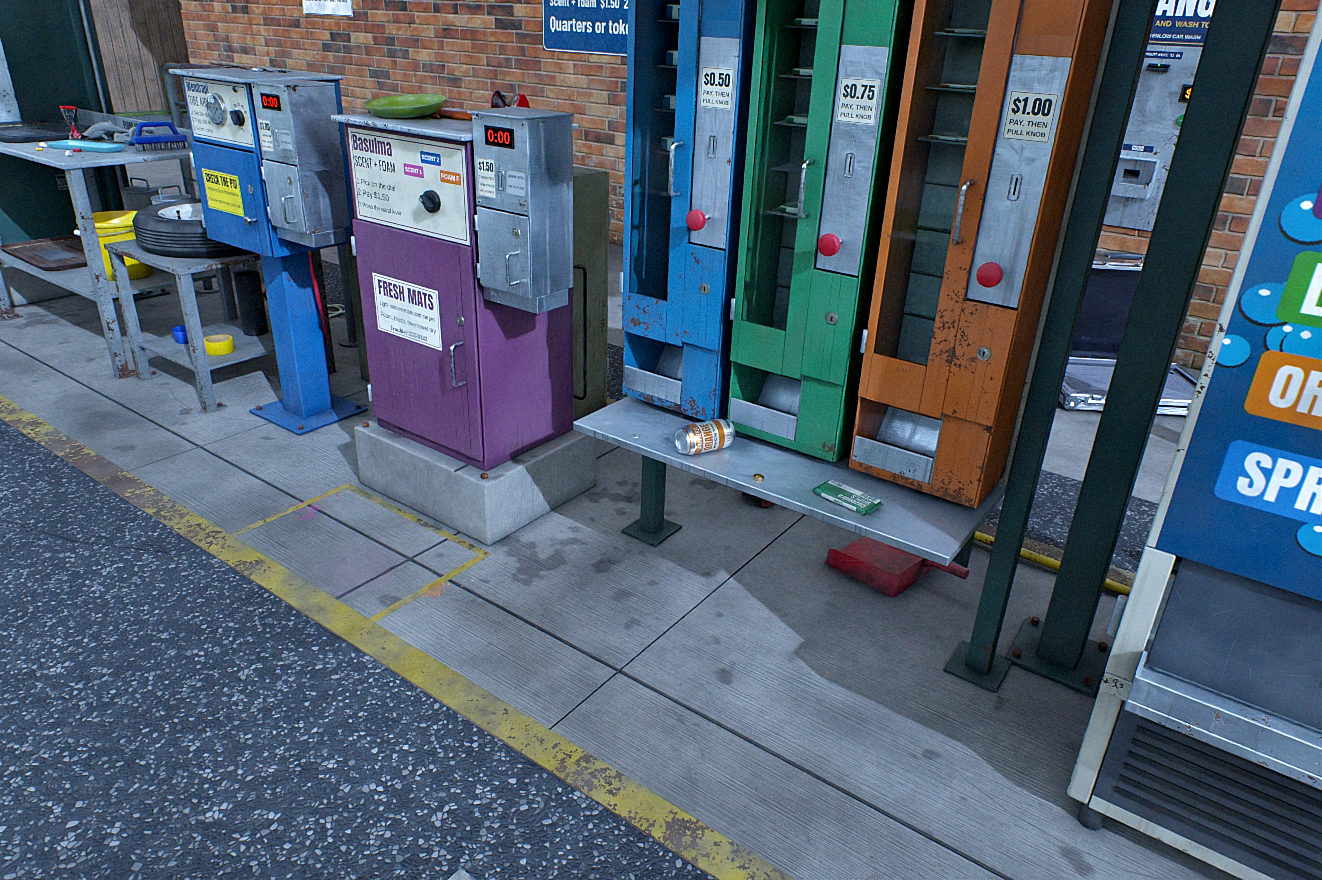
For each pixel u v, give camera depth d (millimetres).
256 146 2552
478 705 1855
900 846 1578
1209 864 1570
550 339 2445
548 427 2547
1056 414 3420
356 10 6373
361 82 6595
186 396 3231
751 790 1680
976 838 1601
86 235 3125
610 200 5579
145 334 3804
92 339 3723
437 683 1910
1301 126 1045
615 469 2847
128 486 2622
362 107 6680
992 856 1567
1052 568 2396
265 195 2609
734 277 1889
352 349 3740
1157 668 1391
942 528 1663
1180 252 1625
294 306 2922
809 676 1980
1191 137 1557
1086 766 1569
